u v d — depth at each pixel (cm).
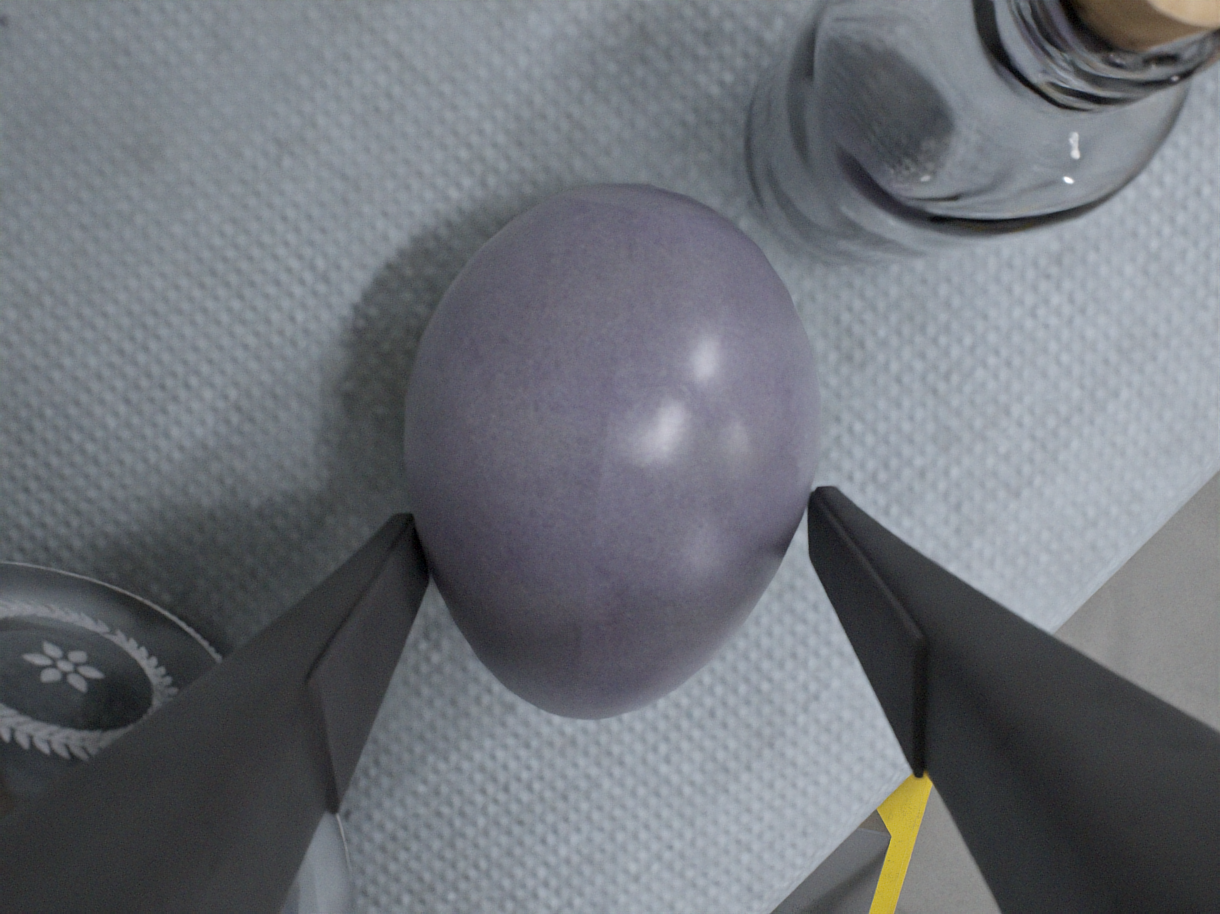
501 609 12.7
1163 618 111.8
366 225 16.9
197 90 16.5
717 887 18.8
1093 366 17.3
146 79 16.5
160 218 16.8
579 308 11.6
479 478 12.0
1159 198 17.0
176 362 17.1
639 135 16.7
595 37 16.5
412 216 16.8
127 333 17.1
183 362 17.1
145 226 16.8
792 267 17.0
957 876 115.9
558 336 11.6
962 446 17.5
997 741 7.8
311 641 10.2
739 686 18.1
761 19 16.5
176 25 16.4
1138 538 18.5
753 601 13.5
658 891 18.7
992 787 7.9
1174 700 113.2
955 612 9.8
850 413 17.4
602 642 12.6
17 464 17.4
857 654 12.0
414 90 16.6
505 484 11.8
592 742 18.2
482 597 12.8
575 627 12.4
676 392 11.5
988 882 8.2
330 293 17.0
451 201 16.8
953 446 17.5
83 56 16.4
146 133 16.6
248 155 16.7
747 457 11.9
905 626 9.8
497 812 18.4
